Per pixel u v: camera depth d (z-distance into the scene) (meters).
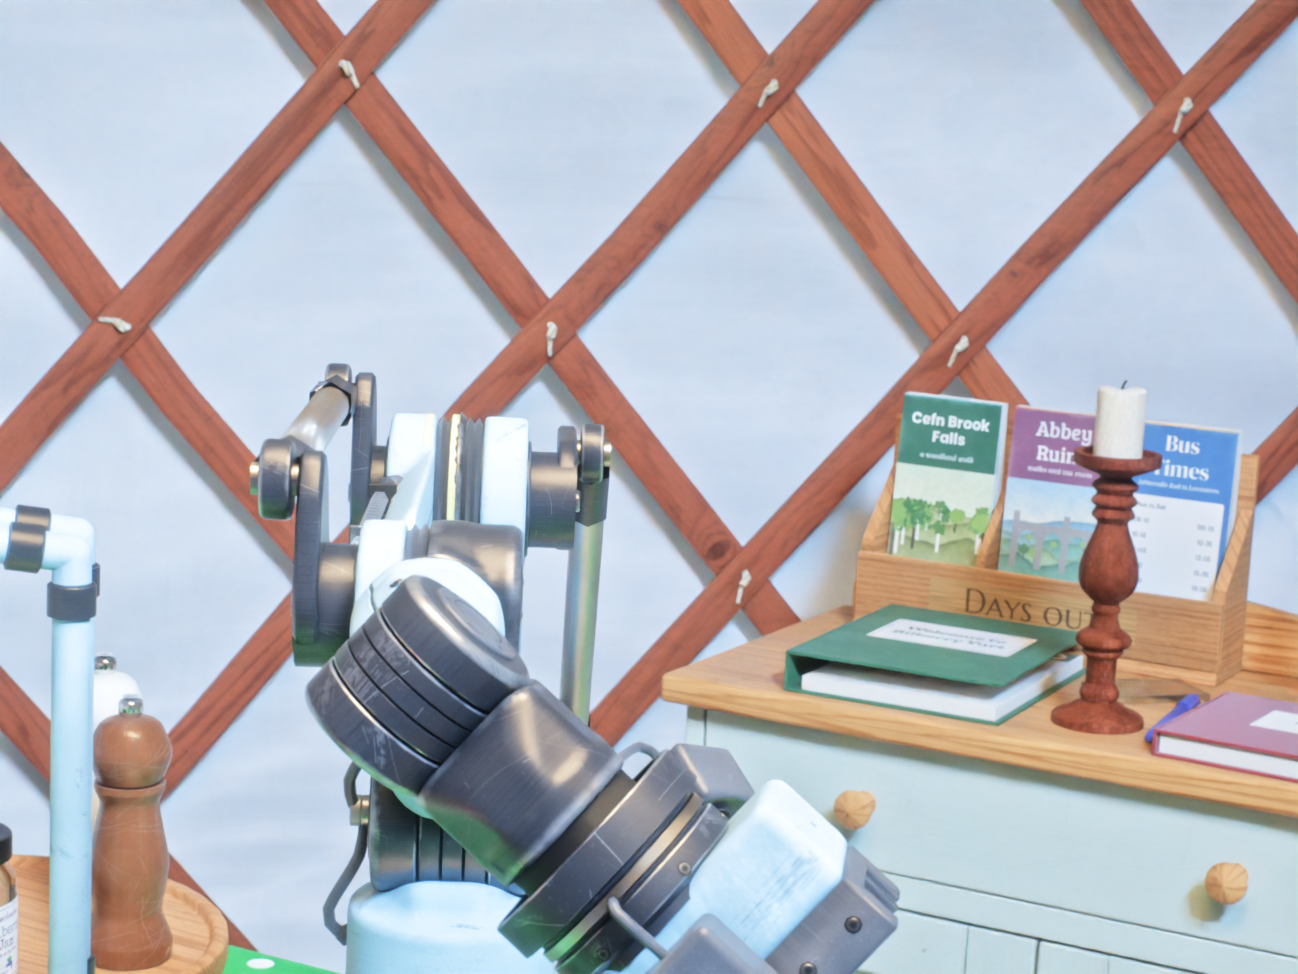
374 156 2.633
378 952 1.269
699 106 2.688
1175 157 2.732
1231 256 2.748
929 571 2.487
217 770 2.700
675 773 0.742
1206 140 2.692
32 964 1.587
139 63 2.556
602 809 0.737
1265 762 2.083
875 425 2.712
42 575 2.611
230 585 2.670
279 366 2.645
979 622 2.418
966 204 2.731
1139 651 2.397
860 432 2.712
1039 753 2.158
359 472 1.077
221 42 2.574
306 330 2.646
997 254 2.743
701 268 2.718
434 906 1.267
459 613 0.745
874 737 2.229
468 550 0.836
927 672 2.219
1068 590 2.423
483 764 0.738
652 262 2.710
